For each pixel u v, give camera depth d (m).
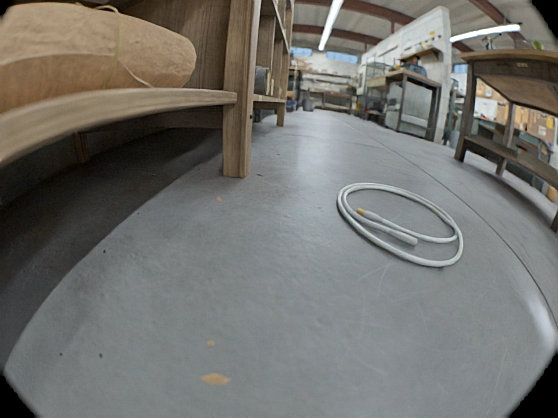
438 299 0.139
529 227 0.246
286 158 0.526
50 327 0.067
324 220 0.269
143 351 0.092
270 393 0.082
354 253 0.210
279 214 0.276
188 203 0.284
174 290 0.149
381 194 0.363
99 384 0.053
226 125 0.339
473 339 0.084
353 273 0.182
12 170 0.193
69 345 0.066
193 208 0.272
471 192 0.448
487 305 0.110
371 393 0.075
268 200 0.310
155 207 0.265
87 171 0.379
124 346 0.090
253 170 0.426
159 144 0.623
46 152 0.313
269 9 0.412
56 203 0.232
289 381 0.091
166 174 0.379
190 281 0.161
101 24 0.076
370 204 0.321
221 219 0.254
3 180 0.162
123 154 0.512
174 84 0.229
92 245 0.173
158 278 0.157
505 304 0.098
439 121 1.983
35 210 0.197
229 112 0.328
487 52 0.482
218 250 0.202
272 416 0.067
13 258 0.095
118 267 0.156
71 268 0.134
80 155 0.425
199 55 0.320
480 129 2.717
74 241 0.169
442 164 0.773
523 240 0.199
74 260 0.144
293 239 0.229
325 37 5.040
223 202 0.294
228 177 0.382
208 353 0.104
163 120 0.353
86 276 0.133
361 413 0.063
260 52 0.522
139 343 0.097
